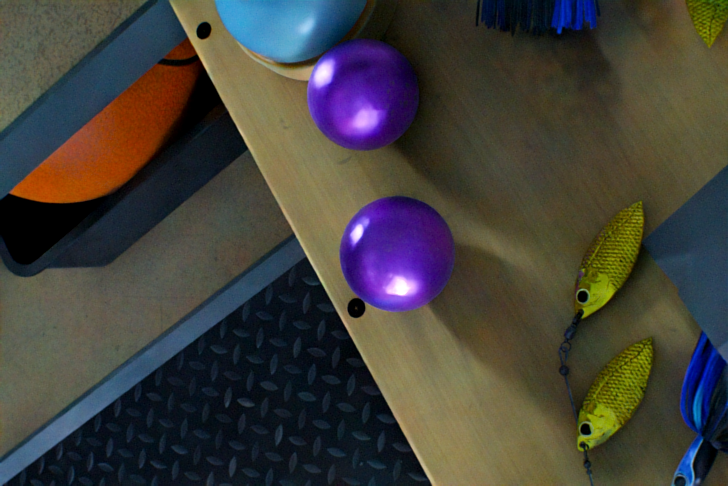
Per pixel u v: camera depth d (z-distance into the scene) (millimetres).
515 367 486
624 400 462
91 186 1024
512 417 485
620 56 481
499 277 493
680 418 456
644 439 461
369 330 515
